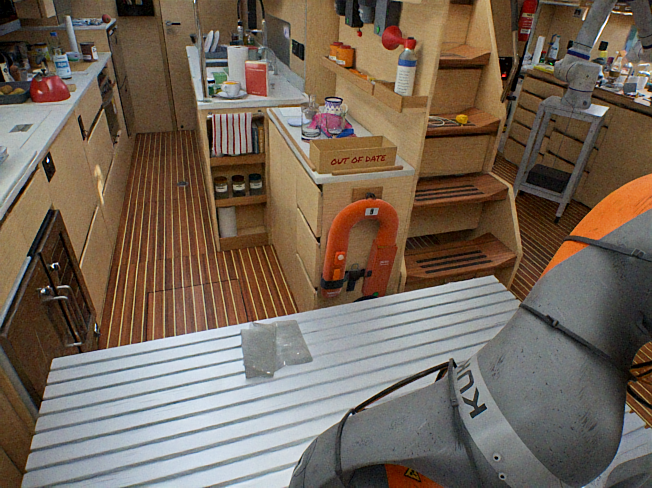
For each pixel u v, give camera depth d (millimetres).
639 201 317
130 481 714
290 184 1861
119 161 3074
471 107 2260
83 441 781
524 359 325
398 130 1612
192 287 2265
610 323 316
